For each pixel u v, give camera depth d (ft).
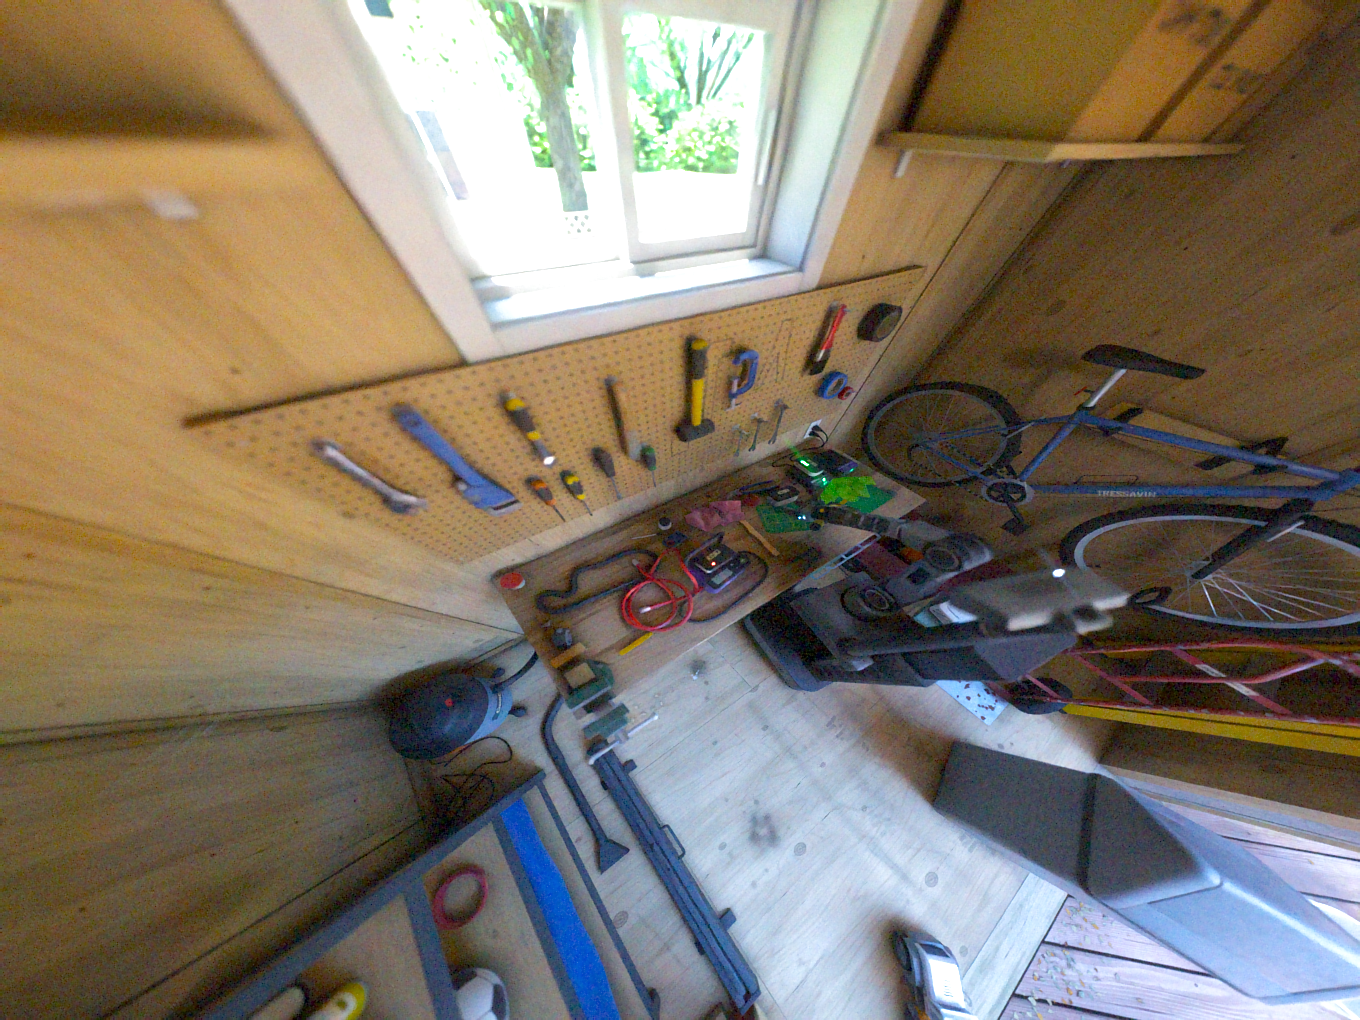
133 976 1.970
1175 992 3.655
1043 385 4.498
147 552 1.667
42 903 1.896
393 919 2.140
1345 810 3.158
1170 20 1.339
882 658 3.166
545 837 4.031
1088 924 3.949
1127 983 3.685
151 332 1.145
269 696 3.248
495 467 2.313
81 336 1.080
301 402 1.457
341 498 1.905
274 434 1.494
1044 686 4.731
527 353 1.798
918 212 2.576
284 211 1.090
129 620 1.916
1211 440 3.697
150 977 2.011
